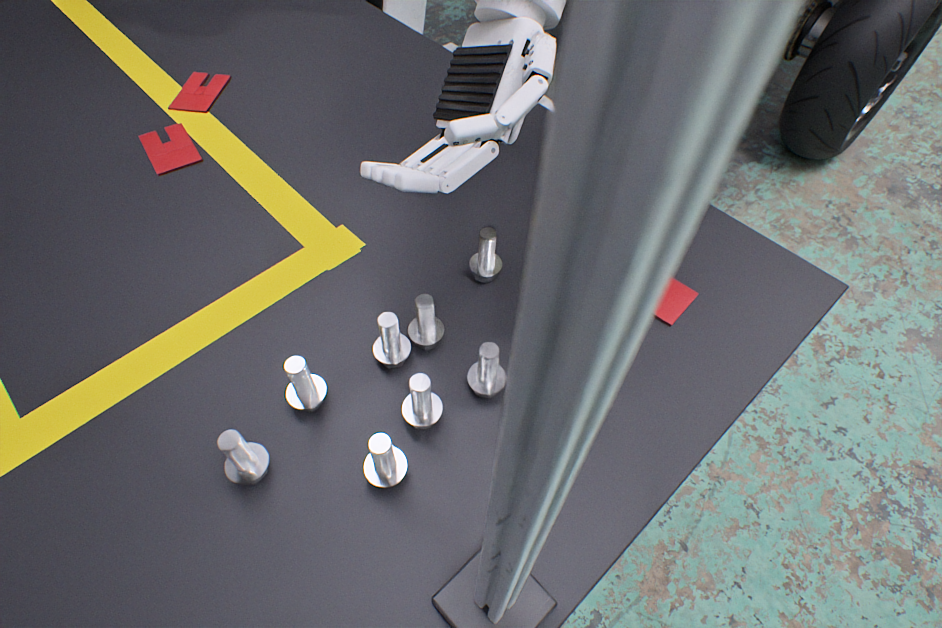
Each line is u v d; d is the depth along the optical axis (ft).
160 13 2.747
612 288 0.291
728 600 3.488
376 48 2.590
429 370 1.587
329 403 1.521
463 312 1.709
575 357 0.355
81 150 2.127
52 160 2.091
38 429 1.462
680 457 1.447
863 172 5.927
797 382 4.414
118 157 2.107
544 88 1.180
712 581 3.551
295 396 1.475
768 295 1.767
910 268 5.139
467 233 1.905
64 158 2.099
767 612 3.452
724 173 5.882
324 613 1.223
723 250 1.878
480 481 1.401
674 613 3.440
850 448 4.095
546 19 1.391
